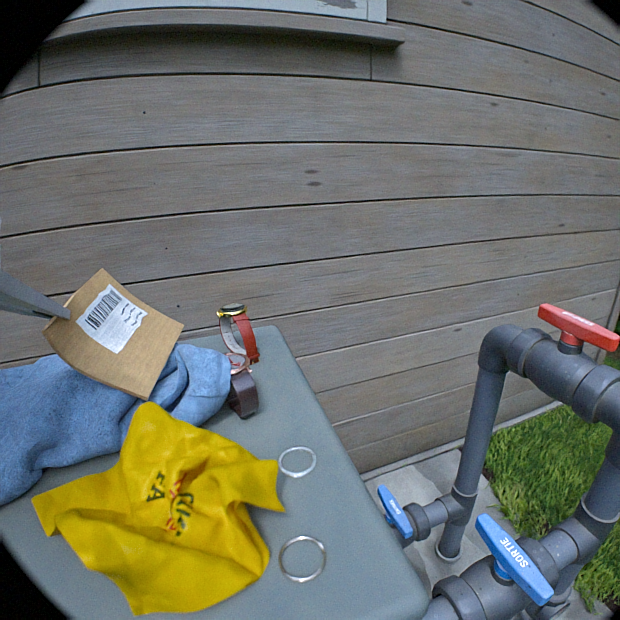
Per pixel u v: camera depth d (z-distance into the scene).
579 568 0.489
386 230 0.816
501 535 0.401
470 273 0.967
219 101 0.591
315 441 0.306
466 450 0.712
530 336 0.528
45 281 0.591
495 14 0.703
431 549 0.892
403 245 0.849
